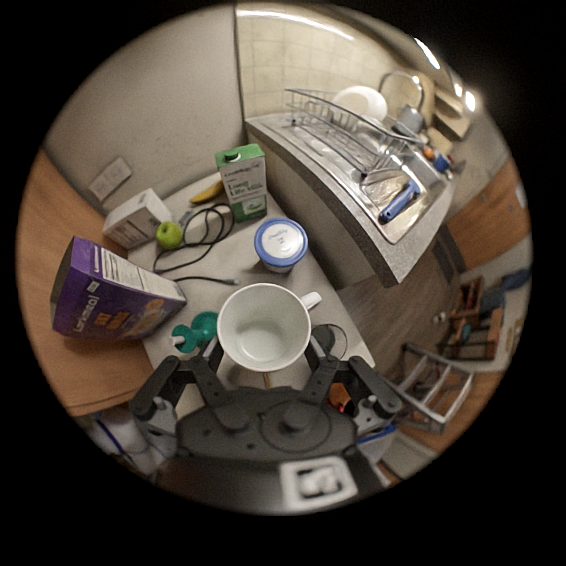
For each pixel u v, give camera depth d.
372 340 0.915
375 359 0.852
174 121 0.251
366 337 0.928
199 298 0.332
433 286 1.049
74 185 0.128
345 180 0.244
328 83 0.281
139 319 0.206
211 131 0.350
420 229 0.215
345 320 0.315
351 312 1.007
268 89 0.276
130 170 0.279
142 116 0.171
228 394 0.051
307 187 0.296
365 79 0.245
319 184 0.256
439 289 1.030
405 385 0.509
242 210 0.360
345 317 0.318
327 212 0.279
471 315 0.522
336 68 0.210
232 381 0.261
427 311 0.957
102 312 0.115
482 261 0.591
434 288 1.039
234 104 0.296
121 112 0.111
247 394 0.057
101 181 0.215
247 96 0.280
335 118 0.292
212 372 0.066
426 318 0.931
